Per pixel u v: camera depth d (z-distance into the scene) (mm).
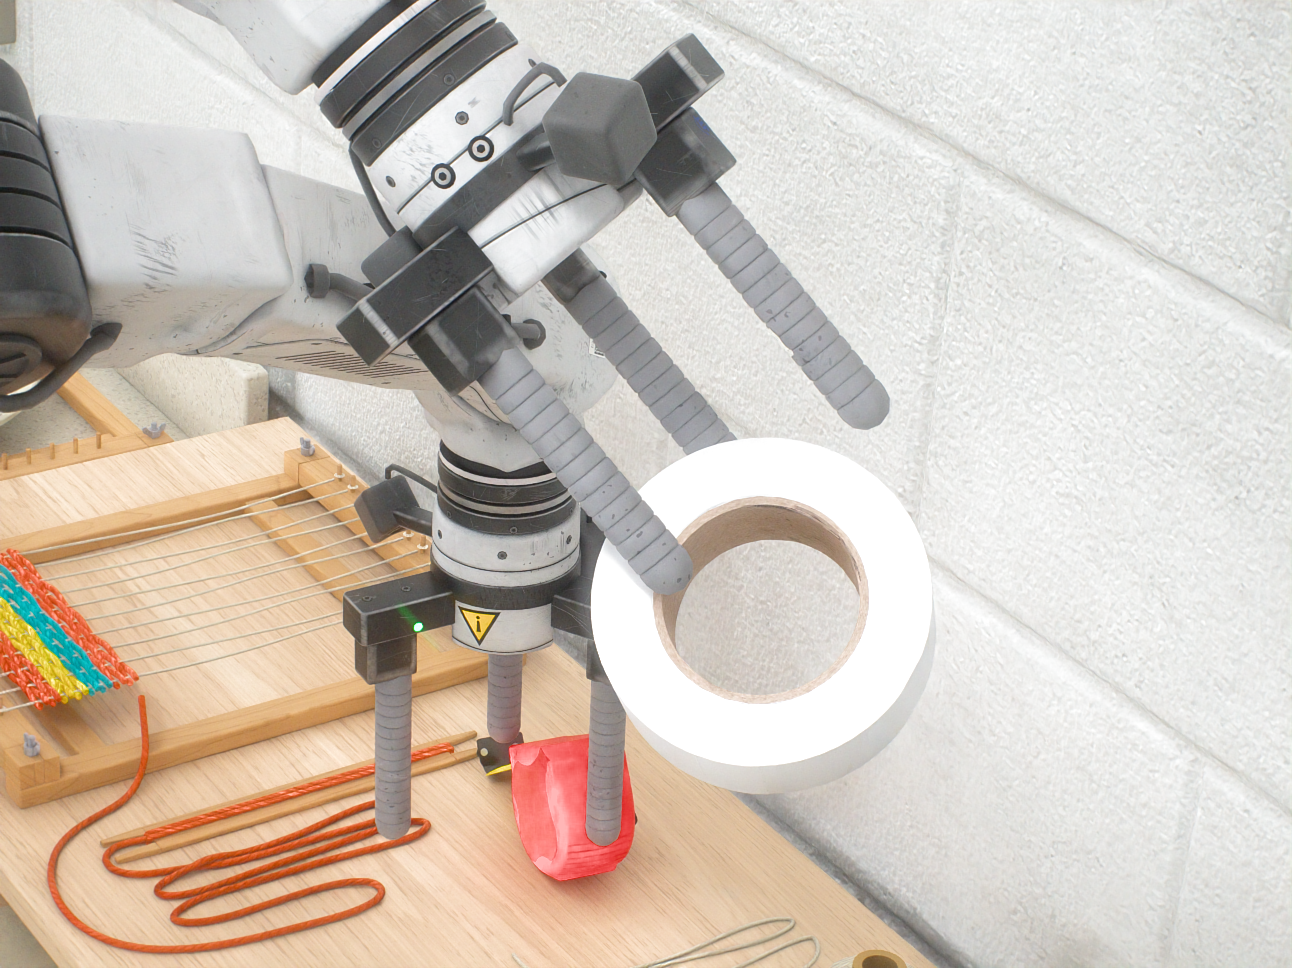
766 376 1497
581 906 1468
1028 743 1385
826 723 954
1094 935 1374
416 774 1556
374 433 1859
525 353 1276
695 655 1606
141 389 2047
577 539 1387
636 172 955
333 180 1834
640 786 1564
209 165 1070
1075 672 1351
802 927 1466
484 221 949
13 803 1508
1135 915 1347
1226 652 1261
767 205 1466
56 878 1456
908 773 1468
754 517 992
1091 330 1288
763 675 1556
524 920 1454
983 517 1377
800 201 1443
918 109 1354
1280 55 1163
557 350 1305
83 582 1706
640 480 1615
